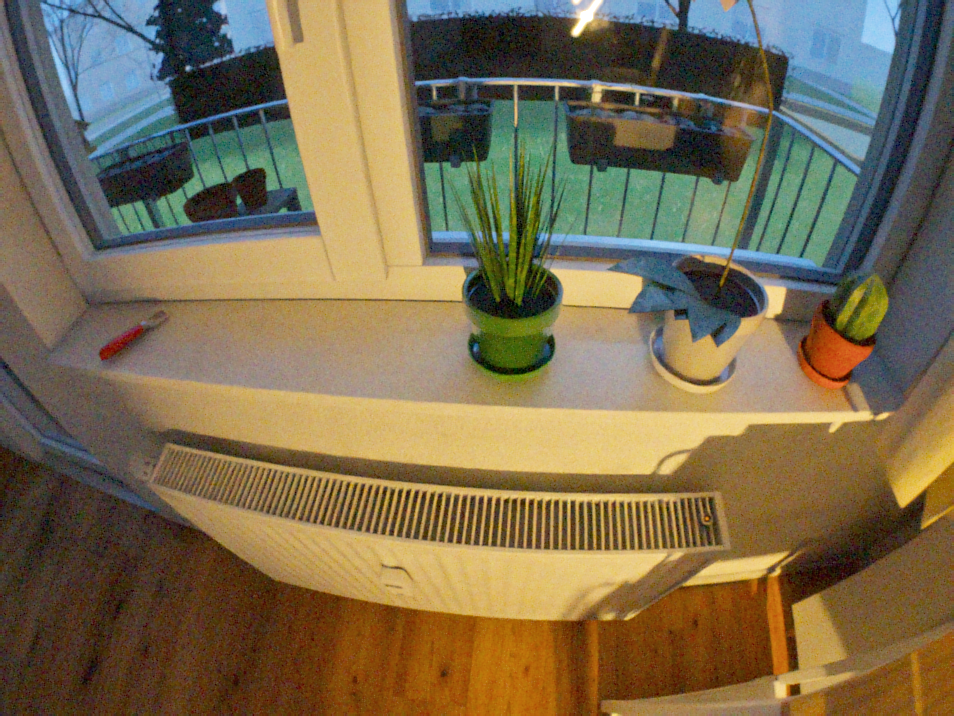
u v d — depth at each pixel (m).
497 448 0.552
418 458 0.594
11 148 0.360
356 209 0.449
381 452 0.595
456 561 0.566
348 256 0.497
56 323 0.555
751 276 0.394
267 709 0.798
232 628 0.958
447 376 0.470
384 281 0.522
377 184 0.446
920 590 0.409
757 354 0.468
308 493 0.596
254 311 0.570
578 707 0.817
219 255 0.509
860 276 0.346
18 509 1.123
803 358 0.434
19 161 0.379
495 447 0.551
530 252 0.377
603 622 0.977
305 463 0.659
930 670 0.182
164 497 0.594
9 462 1.290
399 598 0.856
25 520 1.094
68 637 0.809
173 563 1.083
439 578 0.653
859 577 0.593
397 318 0.540
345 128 0.380
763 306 0.367
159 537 1.143
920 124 0.278
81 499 1.210
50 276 0.531
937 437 0.247
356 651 0.943
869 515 0.701
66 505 1.180
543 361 0.472
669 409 0.422
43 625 0.807
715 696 0.680
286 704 0.816
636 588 0.635
